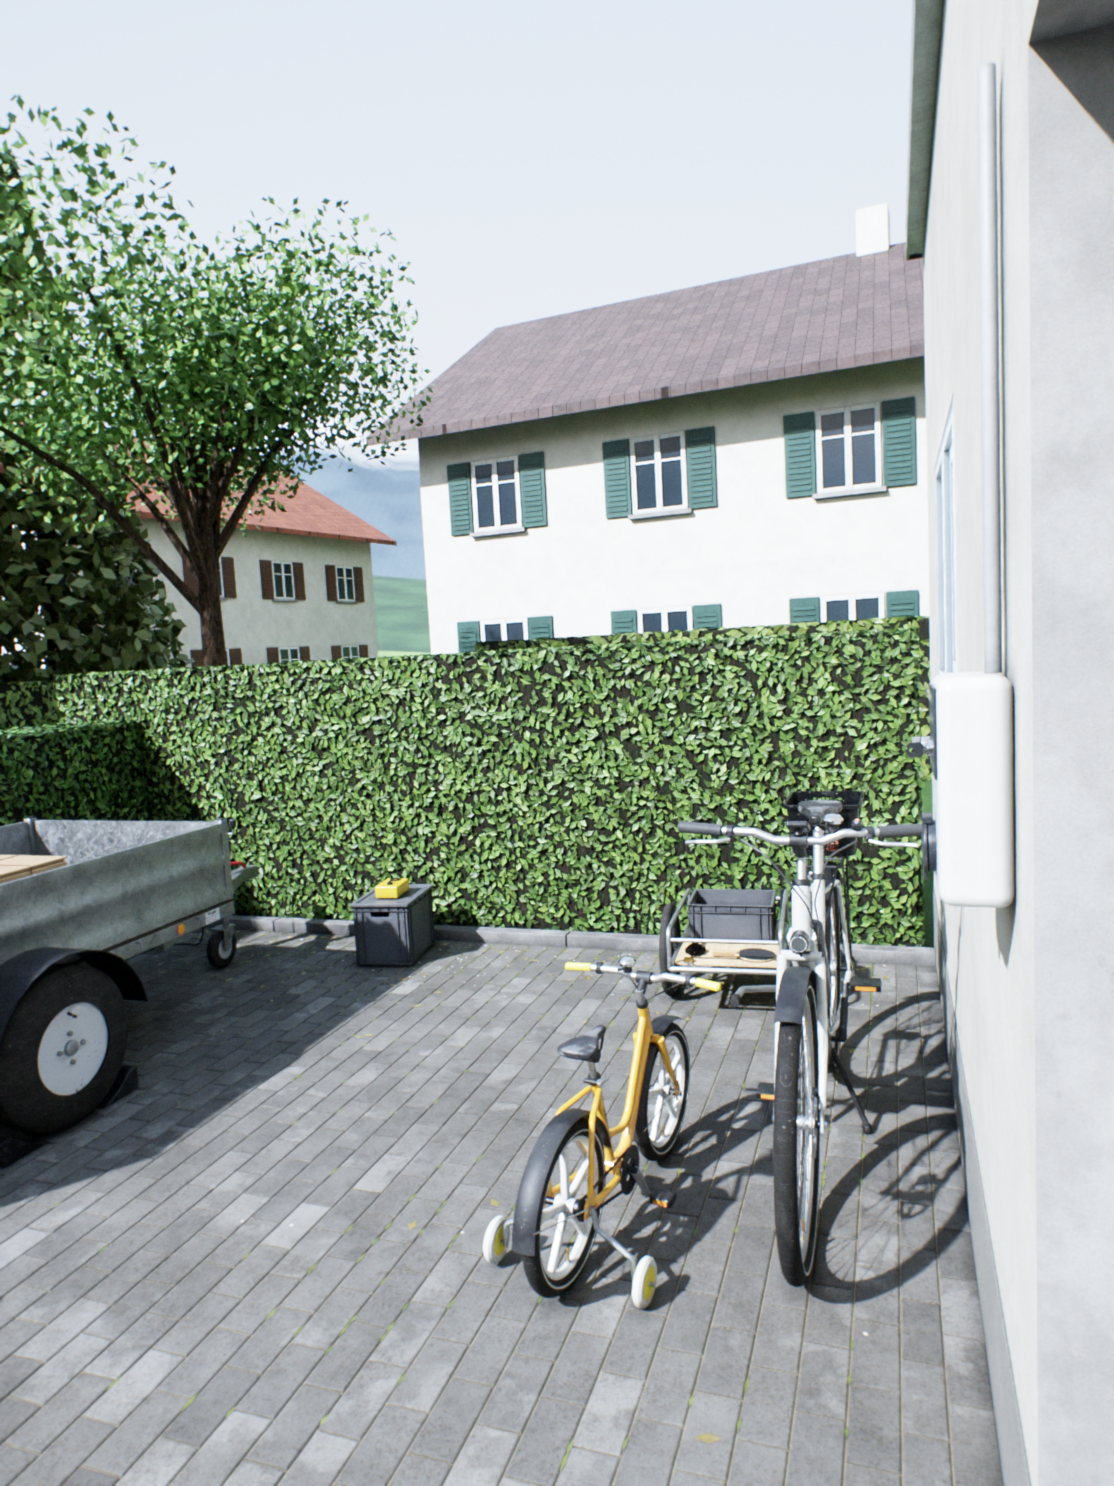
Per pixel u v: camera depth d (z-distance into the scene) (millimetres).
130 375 8608
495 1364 2086
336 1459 1859
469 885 5288
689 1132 3034
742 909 4061
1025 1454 1412
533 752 5081
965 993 2526
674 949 4227
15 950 3278
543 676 5015
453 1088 3433
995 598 1427
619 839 4988
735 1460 1808
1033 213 1135
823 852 3298
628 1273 2366
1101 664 1163
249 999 4469
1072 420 1145
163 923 3926
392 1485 1793
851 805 3232
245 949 5269
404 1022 4083
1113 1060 1205
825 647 4537
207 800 5807
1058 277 1134
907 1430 1856
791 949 2498
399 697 5313
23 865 4008
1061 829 1196
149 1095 3508
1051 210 1129
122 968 3515
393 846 5420
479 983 4520
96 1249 2582
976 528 1919
